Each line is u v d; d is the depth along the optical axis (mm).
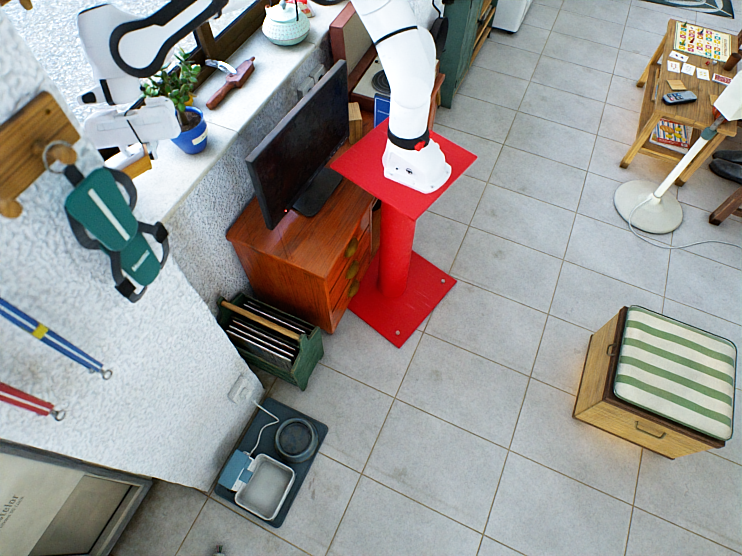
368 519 1640
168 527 1631
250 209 1608
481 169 2512
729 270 2160
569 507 1648
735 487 1667
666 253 2215
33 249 656
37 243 658
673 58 2342
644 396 1450
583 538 1595
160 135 1001
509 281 2144
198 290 1554
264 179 1295
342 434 1797
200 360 1268
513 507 1652
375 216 2205
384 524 1631
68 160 561
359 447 1771
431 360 1950
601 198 2398
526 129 2675
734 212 2204
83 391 868
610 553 1568
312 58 1680
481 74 2946
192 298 1113
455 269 2182
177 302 1059
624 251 2223
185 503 1673
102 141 984
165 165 1309
